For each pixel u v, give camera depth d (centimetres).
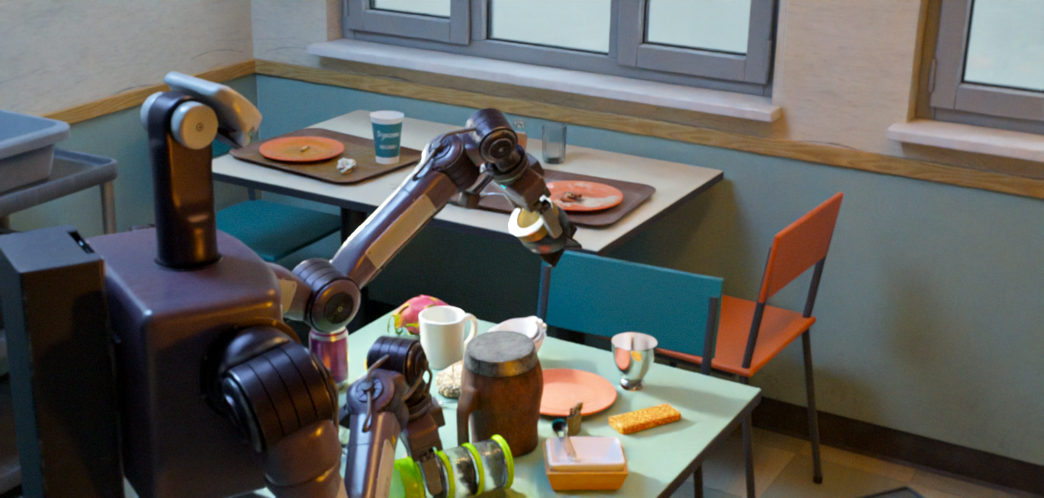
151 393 151.1
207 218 160.6
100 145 396.5
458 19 410.4
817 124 357.1
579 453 213.6
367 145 385.5
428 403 193.1
